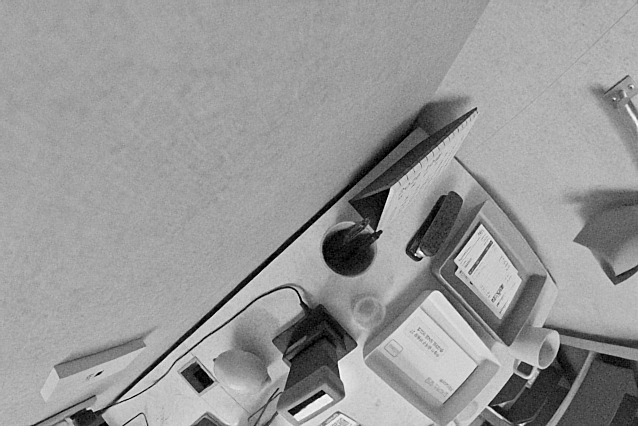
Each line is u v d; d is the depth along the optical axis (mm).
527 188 316
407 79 199
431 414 268
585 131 159
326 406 151
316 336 274
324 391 155
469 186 398
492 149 337
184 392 282
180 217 105
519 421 366
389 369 307
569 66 129
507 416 427
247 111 88
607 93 100
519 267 352
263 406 266
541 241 348
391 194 227
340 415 282
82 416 108
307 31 72
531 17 128
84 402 125
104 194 55
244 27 53
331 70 106
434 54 191
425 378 297
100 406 214
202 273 191
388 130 319
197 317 315
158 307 161
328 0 63
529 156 275
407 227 375
